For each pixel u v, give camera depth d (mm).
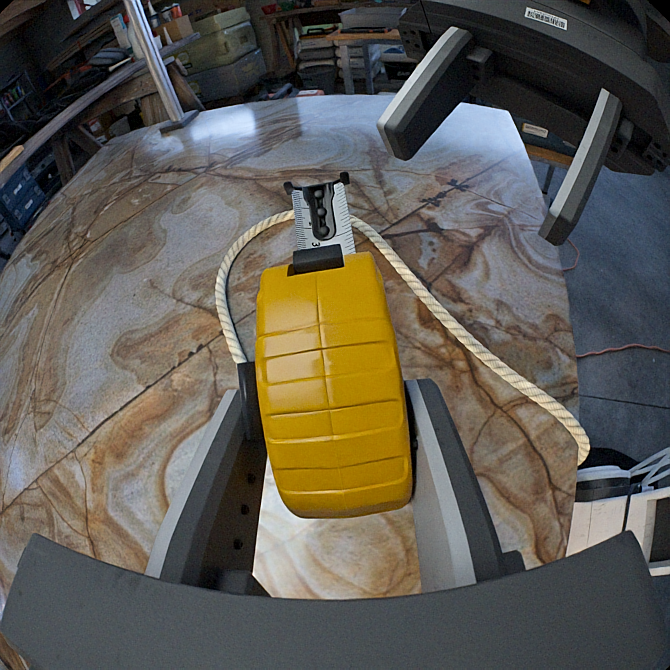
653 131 55
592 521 269
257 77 2383
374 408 67
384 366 68
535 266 242
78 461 212
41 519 187
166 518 51
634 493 261
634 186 1395
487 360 204
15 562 162
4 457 220
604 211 1292
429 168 318
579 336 1004
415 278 240
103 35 1980
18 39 1457
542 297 227
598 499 278
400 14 685
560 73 68
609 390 890
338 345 69
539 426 184
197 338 251
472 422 193
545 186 1339
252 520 73
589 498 288
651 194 1354
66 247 366
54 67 2079
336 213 138
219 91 2244
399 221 282
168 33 939
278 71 2213
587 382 921
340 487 68
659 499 225
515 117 863
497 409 194
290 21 2086
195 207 338
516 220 269
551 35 54
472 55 84
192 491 57
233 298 264
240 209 321
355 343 69
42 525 184
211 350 244
